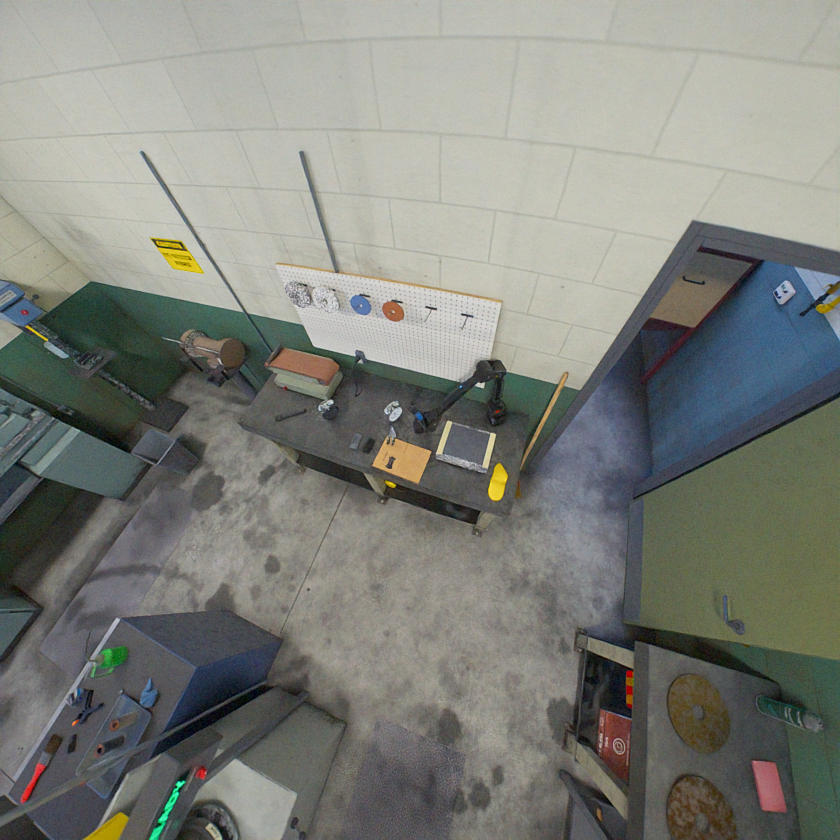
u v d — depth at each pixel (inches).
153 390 121.61
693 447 82.64
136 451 95.32
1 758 62.82
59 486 96.13
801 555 39.45
